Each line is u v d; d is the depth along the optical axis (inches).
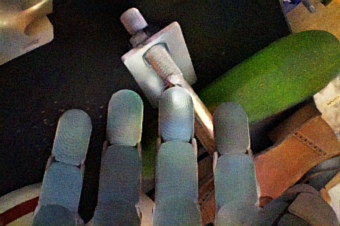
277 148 29.89
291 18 129.58
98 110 14.24
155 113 17.05
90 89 12.93
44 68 10.85
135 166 8.34
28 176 15.05
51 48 10.40
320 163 33.53
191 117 9.06
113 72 12.93
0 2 6.49
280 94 16.67
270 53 16.85
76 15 10.00
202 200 29.73
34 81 11.02
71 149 7.76
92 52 11.53
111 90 13.70
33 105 11.84
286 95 16.74
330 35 17.18
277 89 16.59
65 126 7.85
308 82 16.69
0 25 6.86
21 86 10.86
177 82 10.43
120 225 7.28
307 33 17.09
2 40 7.16
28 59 10.21
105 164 8.30
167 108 8.98
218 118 8.89
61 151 7.74
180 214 7.77
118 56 12.41
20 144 13.04
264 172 29.72
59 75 11.47
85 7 9.96
